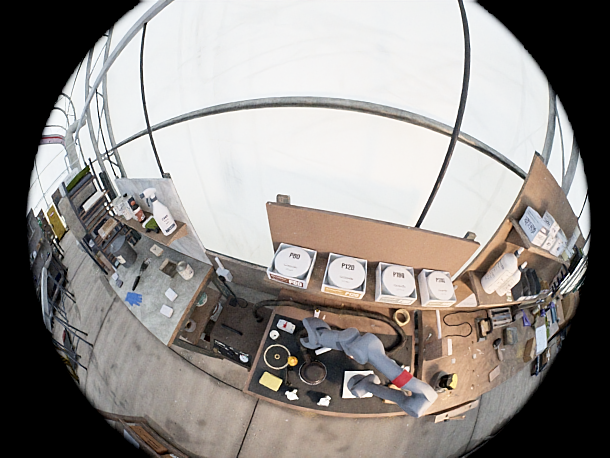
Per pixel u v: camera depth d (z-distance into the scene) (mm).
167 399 670
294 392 495
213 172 984
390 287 509
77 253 1571
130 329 1103
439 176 400
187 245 944
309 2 258
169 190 628
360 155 723
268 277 594
